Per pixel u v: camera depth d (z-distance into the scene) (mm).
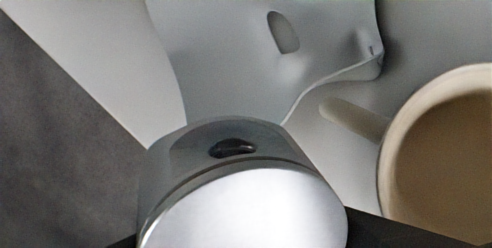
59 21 242
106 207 1239
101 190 1238
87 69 242
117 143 1226
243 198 78
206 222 76
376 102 227
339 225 98
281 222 87
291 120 232
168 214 71
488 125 214
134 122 241
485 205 216
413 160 218
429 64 223
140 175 96
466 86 148
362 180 230
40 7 243
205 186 72
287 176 82
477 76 132
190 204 72
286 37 230
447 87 138
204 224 76
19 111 1251
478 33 220
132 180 1227
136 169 1224
